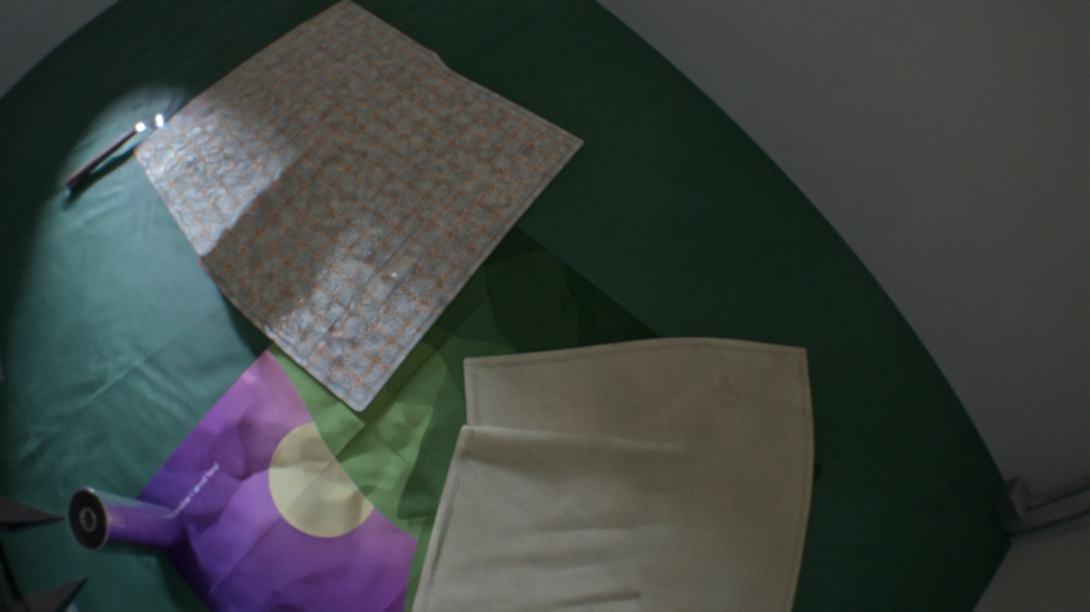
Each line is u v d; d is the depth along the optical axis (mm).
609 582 397
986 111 317
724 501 429
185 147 525
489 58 606
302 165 501
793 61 478
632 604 390
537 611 384
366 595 378
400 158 534
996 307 395
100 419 403
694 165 566
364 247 491
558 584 394
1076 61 202
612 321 486
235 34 610
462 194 521
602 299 494
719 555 410
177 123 539
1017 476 420
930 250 446
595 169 551
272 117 547
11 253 457
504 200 522
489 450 428
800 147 535
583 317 486
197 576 363
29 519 256
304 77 573
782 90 512
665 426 451
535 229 518
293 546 387
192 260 477
